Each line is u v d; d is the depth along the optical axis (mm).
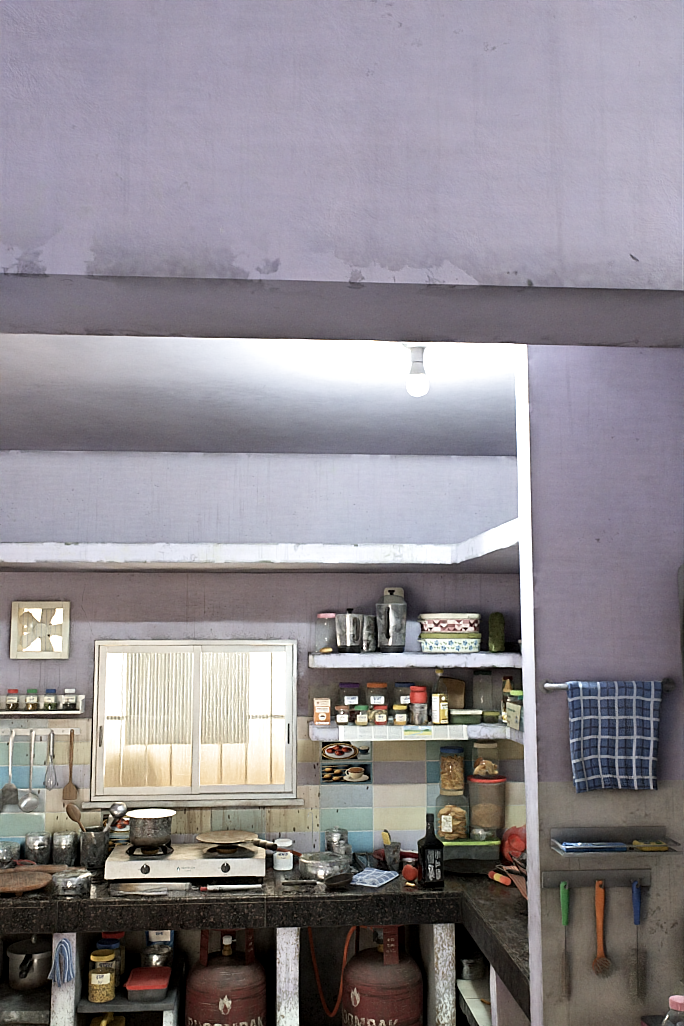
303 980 4278
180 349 2858
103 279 576
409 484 4575
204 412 3688
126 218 575
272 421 3850
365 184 589
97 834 4103
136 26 591
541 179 598
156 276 572
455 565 3979
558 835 2496
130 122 583
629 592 2589
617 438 2637
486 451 4511
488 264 589
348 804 4371
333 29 600
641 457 2635
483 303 620
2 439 4202
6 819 4252
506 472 4617
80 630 4380
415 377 2720
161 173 580
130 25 590
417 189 591
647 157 606
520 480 2698
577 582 2581
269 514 4508
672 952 2487
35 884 3696
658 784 2534
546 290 596
